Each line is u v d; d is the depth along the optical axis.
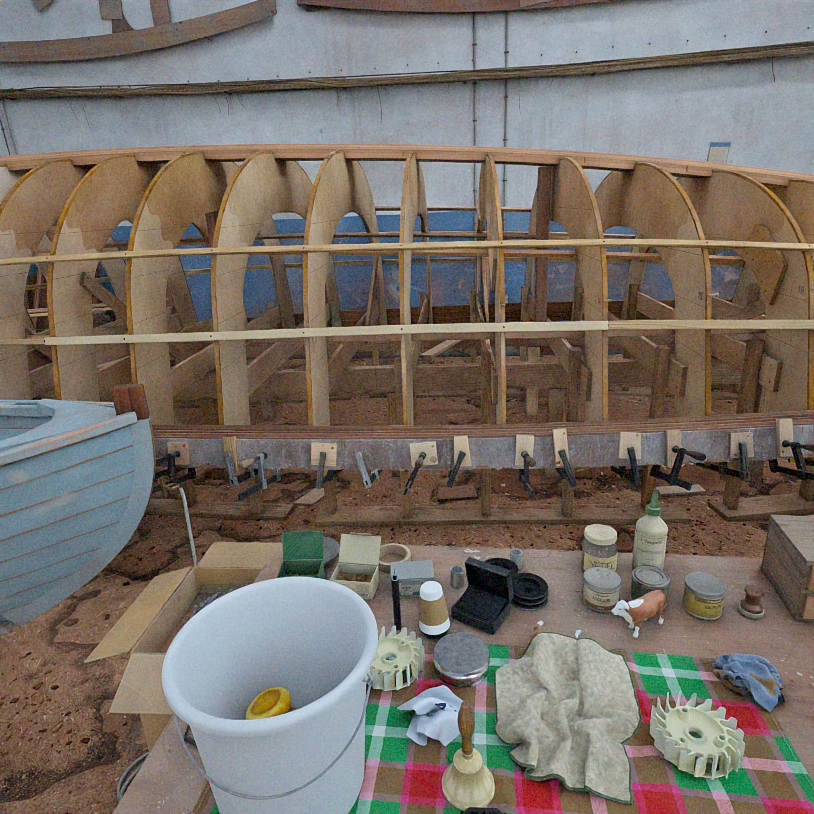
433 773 0.933
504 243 2.424
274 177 3.452
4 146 6.242
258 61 5.645
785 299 2.587
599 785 0.890
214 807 0.900
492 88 5.464
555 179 3.487
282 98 5.727
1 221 3.021
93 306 5.747
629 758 0.943
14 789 1.788
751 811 0.859
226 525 3.189
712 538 2.843
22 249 3.158
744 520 2.975
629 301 4.648
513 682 1.085
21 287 3.144
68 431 1.646
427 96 5.556
